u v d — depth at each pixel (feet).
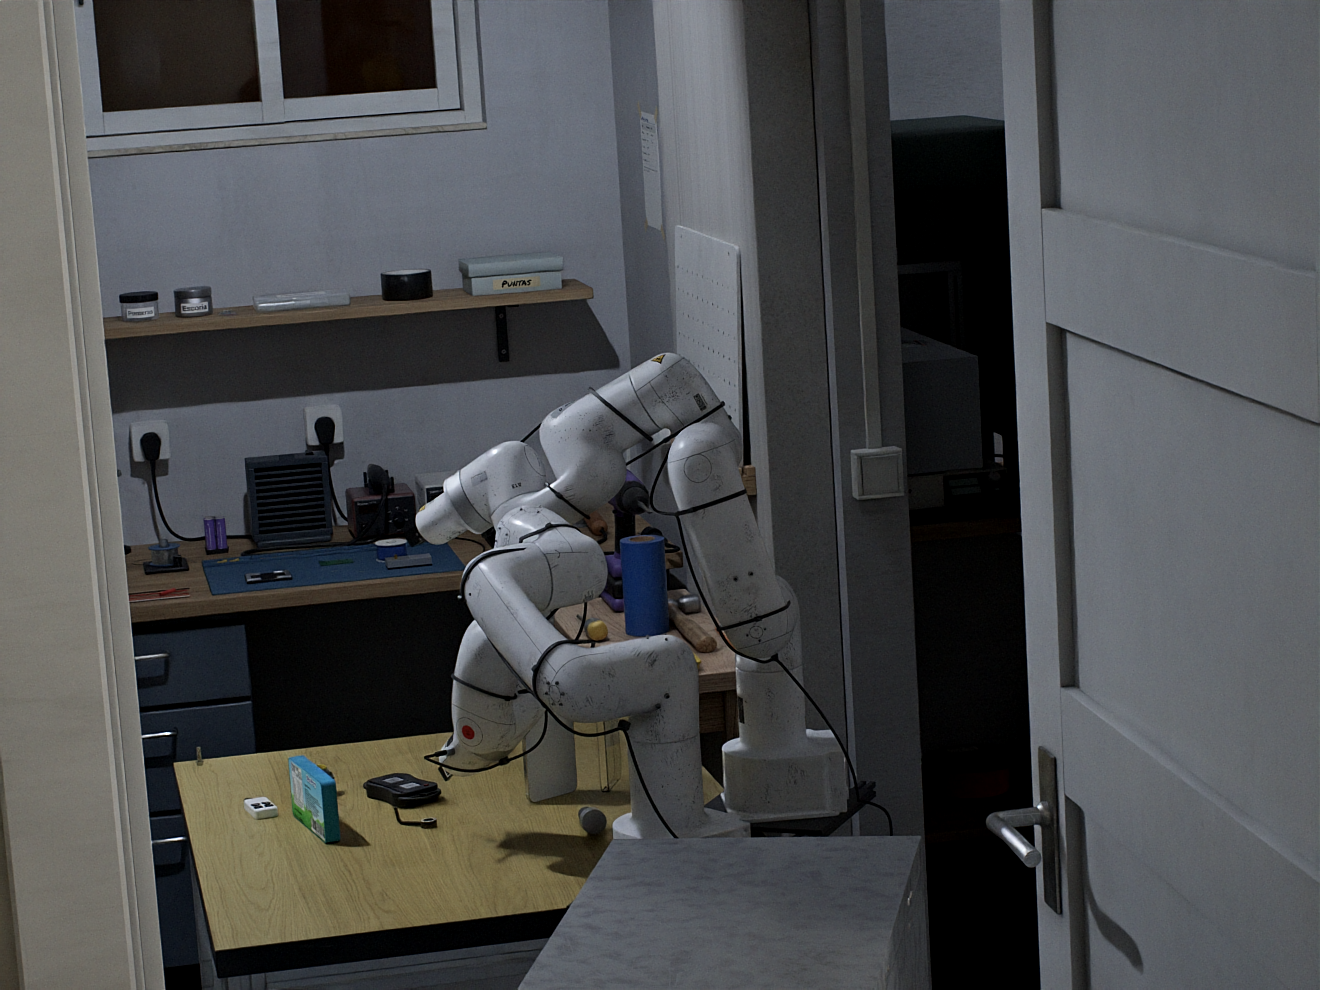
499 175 19.645
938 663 20.763
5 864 5.787
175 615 17.685
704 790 12.844
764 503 15.122
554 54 19.594
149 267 19.292
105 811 5.776
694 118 15.857
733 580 11.620
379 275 19.591
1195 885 8.083
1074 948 9.313
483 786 13.118
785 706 12.042
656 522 19.655
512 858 12.048
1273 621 7.461
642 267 19.311
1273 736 7.532
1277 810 7.550
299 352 19.565
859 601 15.044
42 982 5.803
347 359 19.634
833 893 7.977
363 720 20.026
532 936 11.376
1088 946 9.280
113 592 5.840
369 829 12.574
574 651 10.909
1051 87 8.871
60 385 5.635
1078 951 9.316
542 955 7.628
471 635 11.766
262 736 19.908
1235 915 7.790
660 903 7.983
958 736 20.875
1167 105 7.889
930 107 20.145
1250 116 7.309
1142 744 8.477
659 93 16.663
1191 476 7.963
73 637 5.713
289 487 19.196
